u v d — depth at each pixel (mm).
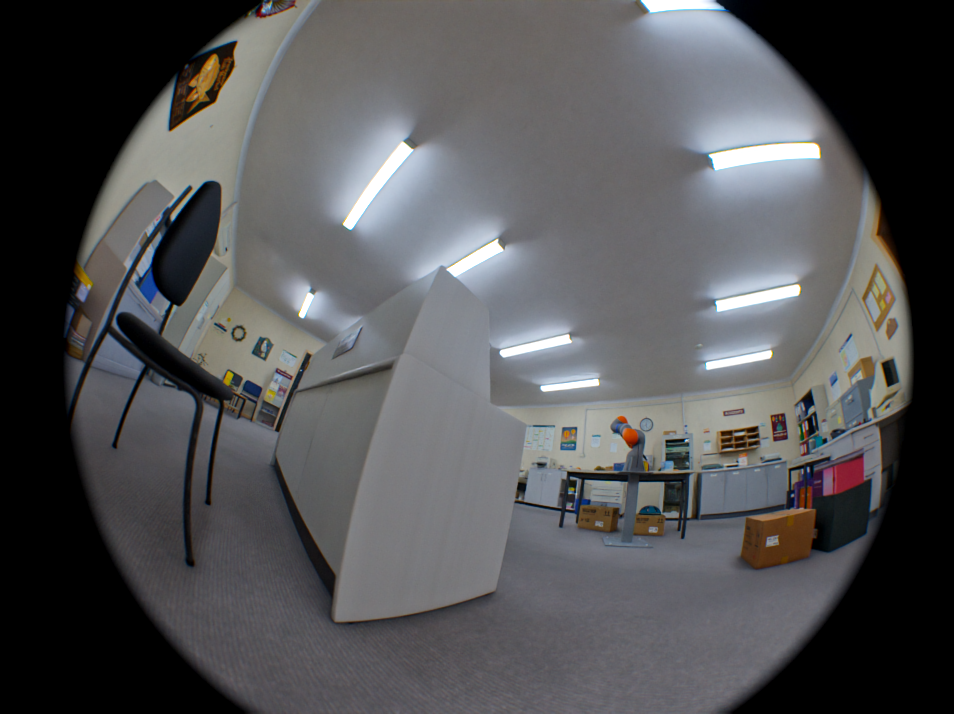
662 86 677
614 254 2152
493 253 2391
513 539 1707
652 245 1913
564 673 255
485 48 752
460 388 762
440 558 586
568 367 4439
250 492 799
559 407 6275
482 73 940
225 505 526
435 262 2777
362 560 418
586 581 883
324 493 612
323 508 579
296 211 2155
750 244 1381
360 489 466
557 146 1383
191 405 1614
